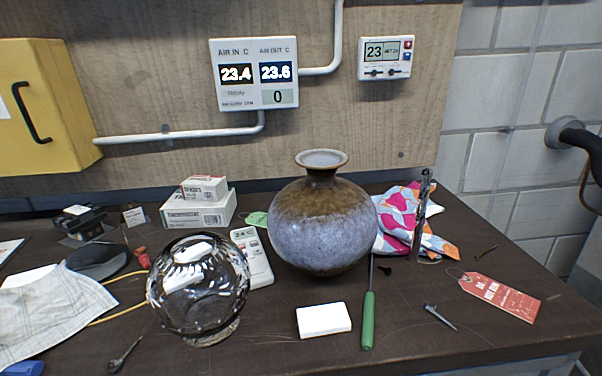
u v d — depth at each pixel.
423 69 0.661
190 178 0.656
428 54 0.648
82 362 0.367
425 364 0.365
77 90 0.590
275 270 0.505
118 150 0.666
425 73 0.665
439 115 0.712
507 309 0.413
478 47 0.710
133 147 0.667
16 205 0.757
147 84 0.614
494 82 0.752
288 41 0.567
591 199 0.953
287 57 0.579
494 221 0.951
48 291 0.465
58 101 0.536
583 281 0.937
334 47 0.612
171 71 0.608
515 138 0.828
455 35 0.637
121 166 0.683
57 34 0.560
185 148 0.680
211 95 0.636
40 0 0.535
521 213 0.947
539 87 0.771
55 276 0.478
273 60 0.578
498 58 0.727
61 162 0.569
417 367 0.366
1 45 0.478
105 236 0.619
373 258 0.524
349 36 0.615
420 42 0.635
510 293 0.439
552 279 0.463
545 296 0.433
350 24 0.606
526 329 0.386
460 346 0.368
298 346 0.376
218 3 0.566
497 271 0.483
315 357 0.362
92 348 0.384
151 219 0.675
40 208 0.767
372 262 0.501
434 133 0.731
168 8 0.561
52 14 0.545
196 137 0.657
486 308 0.418
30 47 0.484
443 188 0.761
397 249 0.540
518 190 0.909
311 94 0.658
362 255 0.426
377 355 0.361
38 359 0.373
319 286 0.468
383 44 0.597
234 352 0.372
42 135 0.544
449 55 0.654
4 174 0.567
